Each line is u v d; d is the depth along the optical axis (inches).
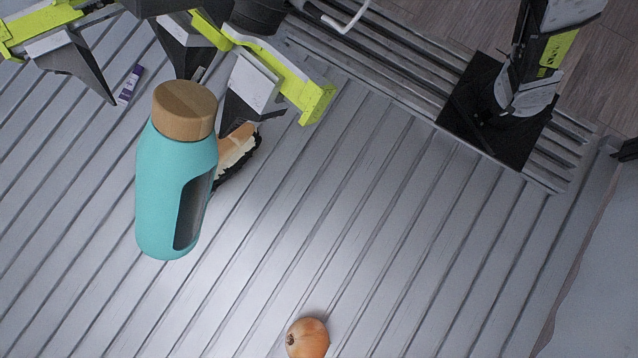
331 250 26.64
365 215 26.68
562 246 26.29
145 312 25.28
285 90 10.00
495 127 25.52
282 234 26.86
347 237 26.37
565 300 25.36
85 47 12.94
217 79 28.76
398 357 25.21
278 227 26.49
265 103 9.97
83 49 12.60
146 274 25.79
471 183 27.19
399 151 27.65
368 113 28.25
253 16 9.38
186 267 25.90
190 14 10.89
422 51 27.97
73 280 25.68
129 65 28.97
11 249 26.08
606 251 24.29
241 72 10.05
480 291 25.65
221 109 28.26
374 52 27.69
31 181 27.08
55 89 28.56
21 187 26.99
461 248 26.45
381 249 26.21
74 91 28.52
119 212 26.65
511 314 25.35
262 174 27.26
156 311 25.30
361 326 25.17
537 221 26.70
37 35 12.01
